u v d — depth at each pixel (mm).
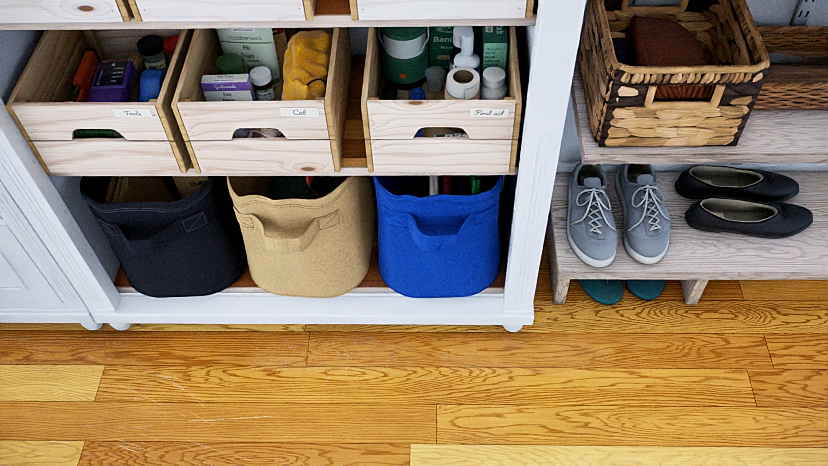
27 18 1013
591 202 1550
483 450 1443
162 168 1242
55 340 1617
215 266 1469
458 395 1514
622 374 1534
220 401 1520
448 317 1516
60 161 1235
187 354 1588
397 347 1586
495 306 1524
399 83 1336
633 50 1326
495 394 1514
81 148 1209
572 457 1430
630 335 1589
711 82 1162
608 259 1521
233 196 1320
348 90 1363
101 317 1543
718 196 1645
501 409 1493
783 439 1441
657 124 1229
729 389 1508
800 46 1405
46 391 1543
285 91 1190
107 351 1597
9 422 1503
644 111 1206
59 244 1360
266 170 1241
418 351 1578
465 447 1447
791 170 1705
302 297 1549
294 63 1226
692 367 1540
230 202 1495
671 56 1270
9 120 1158
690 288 1601
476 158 1208
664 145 1270
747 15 1218
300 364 1567
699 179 1620
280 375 1552
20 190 1246
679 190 1656
